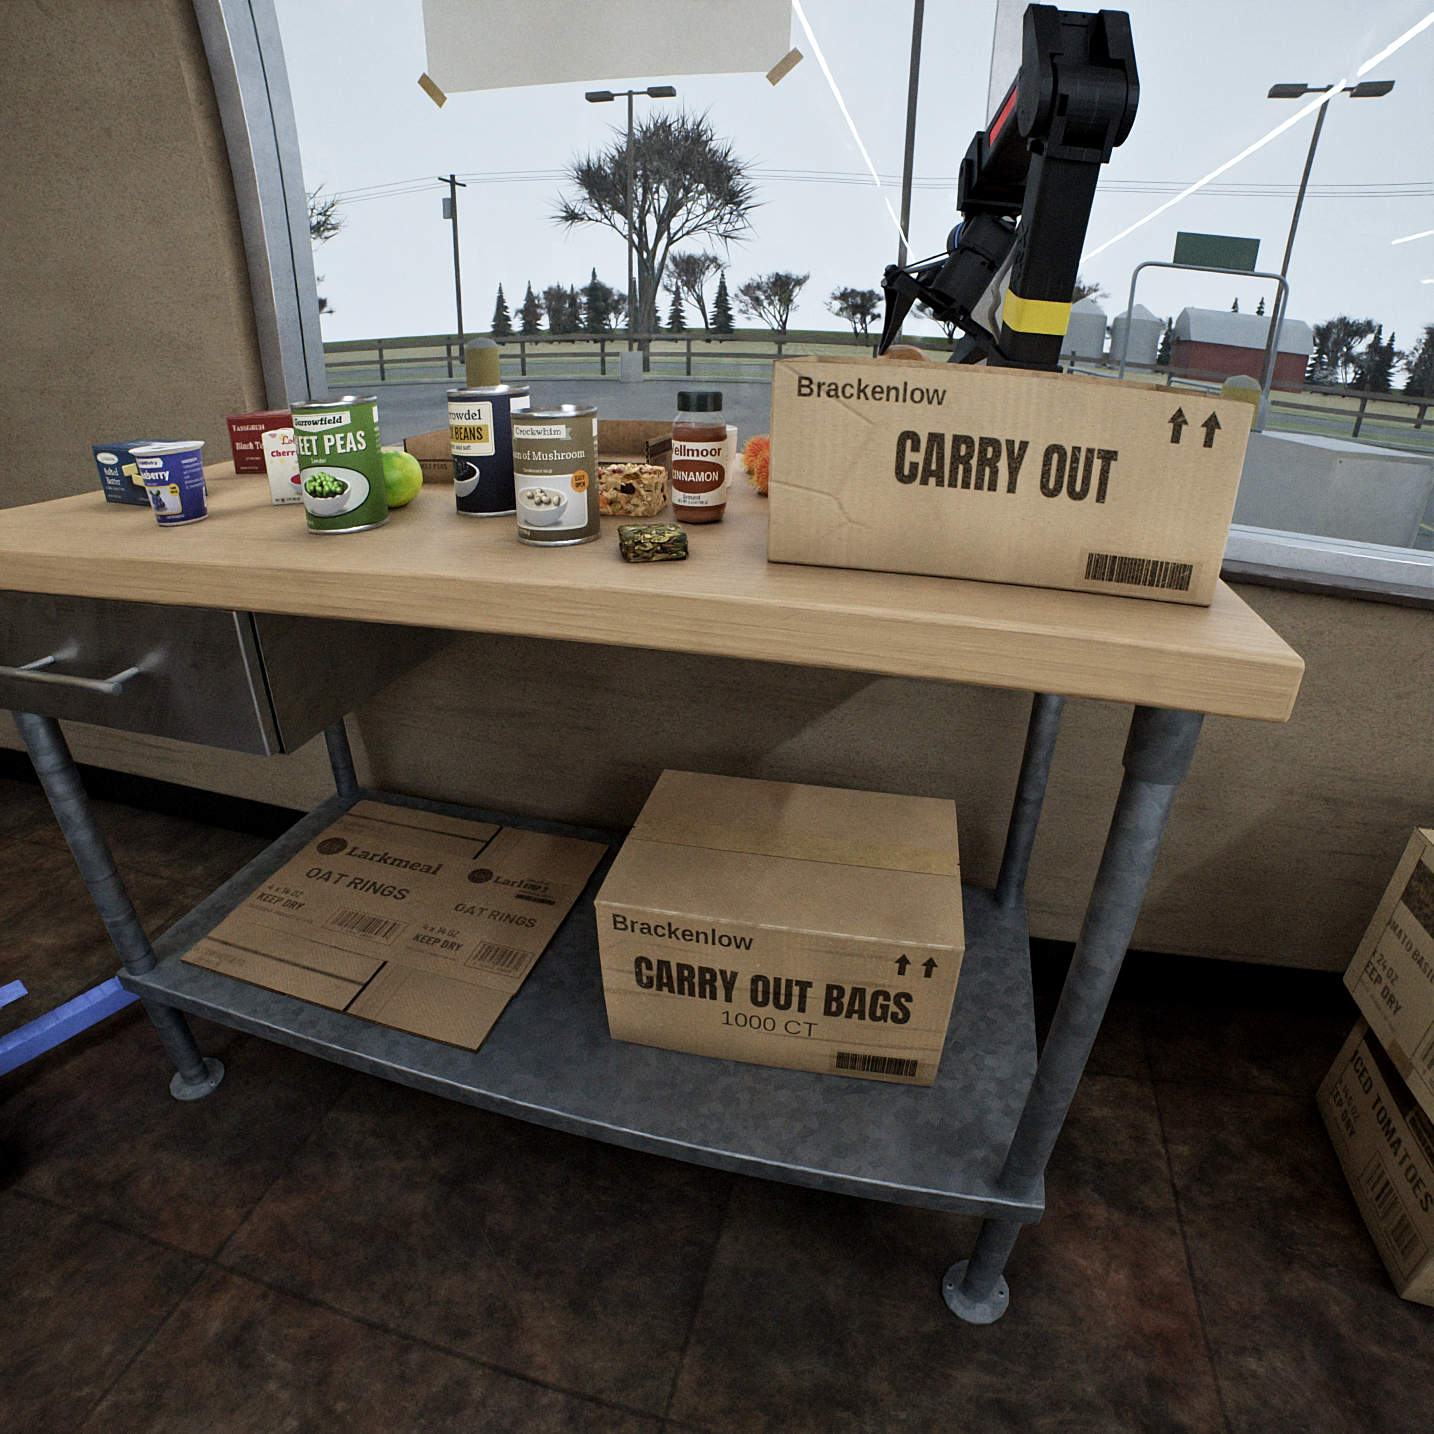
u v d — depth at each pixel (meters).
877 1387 0.796
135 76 1.035
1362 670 1.038
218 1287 0.846
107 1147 0.992
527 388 0.687
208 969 1.000
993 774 1.238
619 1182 1.024
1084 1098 1.159
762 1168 0.819
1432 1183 0.843
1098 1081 1.188
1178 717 0.516
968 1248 0.946
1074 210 0.632
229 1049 1.165
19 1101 1.046
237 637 0.634
